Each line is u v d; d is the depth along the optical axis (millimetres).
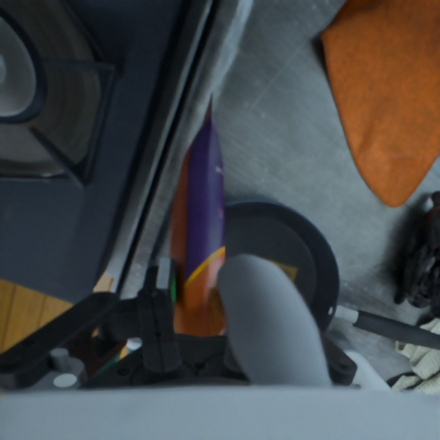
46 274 396
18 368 112
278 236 406
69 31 301
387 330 450
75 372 125
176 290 197
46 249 383
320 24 319
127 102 338
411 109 365
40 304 1105
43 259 387
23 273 389
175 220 205
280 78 331
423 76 347
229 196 372
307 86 341
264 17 305
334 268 412
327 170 387
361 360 435
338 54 325
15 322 1111
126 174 369
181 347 138
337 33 311
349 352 447
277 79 331
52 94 319
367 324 445
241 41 309
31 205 359
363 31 317
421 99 360
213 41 300
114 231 466
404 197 427
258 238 401
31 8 289
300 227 391
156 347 122
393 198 422
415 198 435
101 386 115
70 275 403
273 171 372
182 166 194
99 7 301
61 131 334
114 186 371
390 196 420
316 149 373
